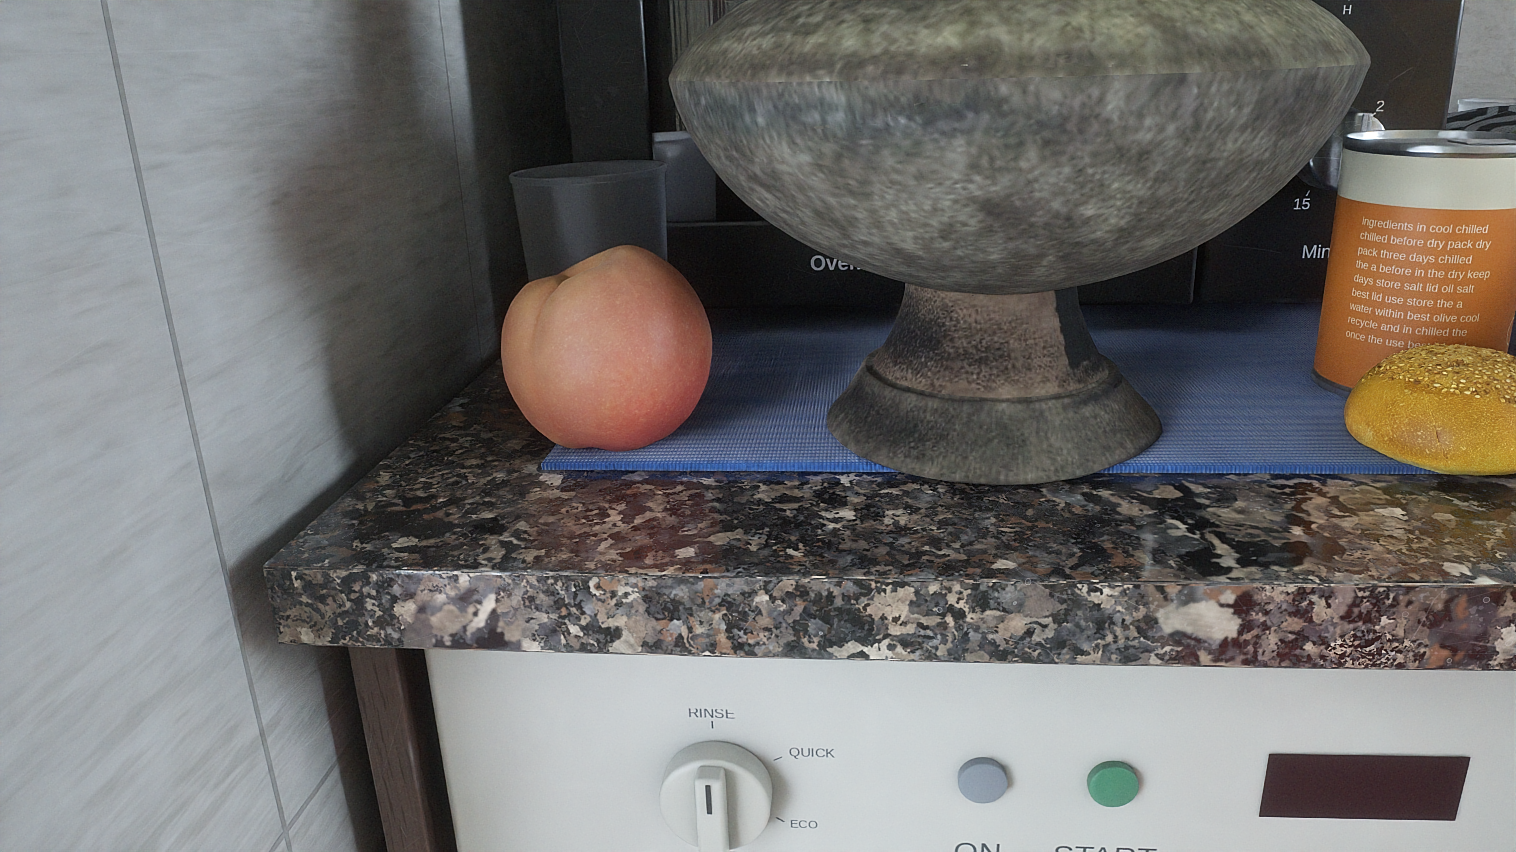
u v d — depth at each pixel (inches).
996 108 11.11
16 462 10.15
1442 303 16.39
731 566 12.97
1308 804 14.88
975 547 13.21
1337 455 15.25
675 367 15.24
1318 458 15.18
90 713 11.13
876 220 12.87
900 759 15.35
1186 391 18.38
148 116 12.07
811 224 13.83
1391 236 16.54
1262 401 17.75
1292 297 21.20
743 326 23.73
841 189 12.64
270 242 14.65
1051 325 15.42
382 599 13.38
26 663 10.26
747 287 22.28
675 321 15.17
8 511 10.05
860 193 12.54
